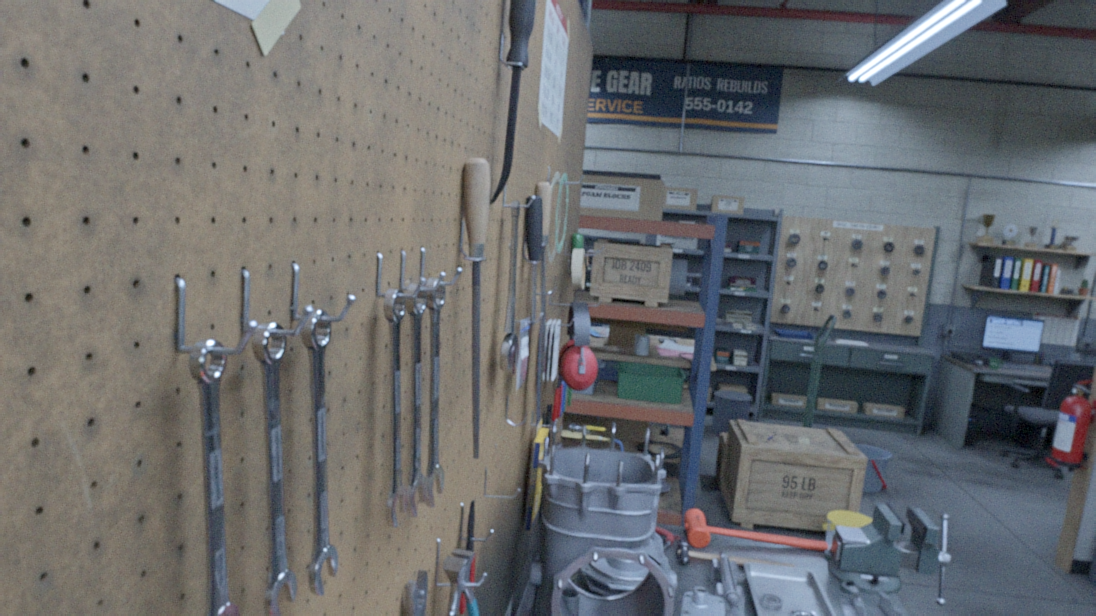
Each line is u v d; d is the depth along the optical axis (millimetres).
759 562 1781
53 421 238
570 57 1449
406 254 584
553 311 1581
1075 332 6334
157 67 271
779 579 1733
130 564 283
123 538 278
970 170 6287
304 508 440
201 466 327
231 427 350
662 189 3861
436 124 627
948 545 4050
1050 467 5660
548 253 1274
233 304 342
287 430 409
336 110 430
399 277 573
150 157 273
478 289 746
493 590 1158
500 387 1048
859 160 6423
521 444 1305
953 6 3930
